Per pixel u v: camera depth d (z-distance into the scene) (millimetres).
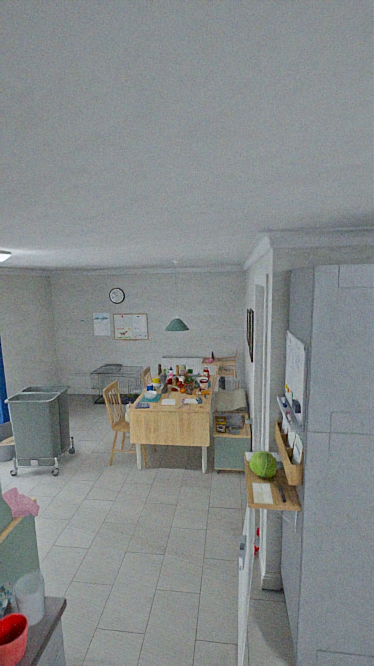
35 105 521
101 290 6122
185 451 4221
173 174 865
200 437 3561
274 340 2022
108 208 1236
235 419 3872
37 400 3830
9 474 3796
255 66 437
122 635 2030
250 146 695
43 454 3694
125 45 394
